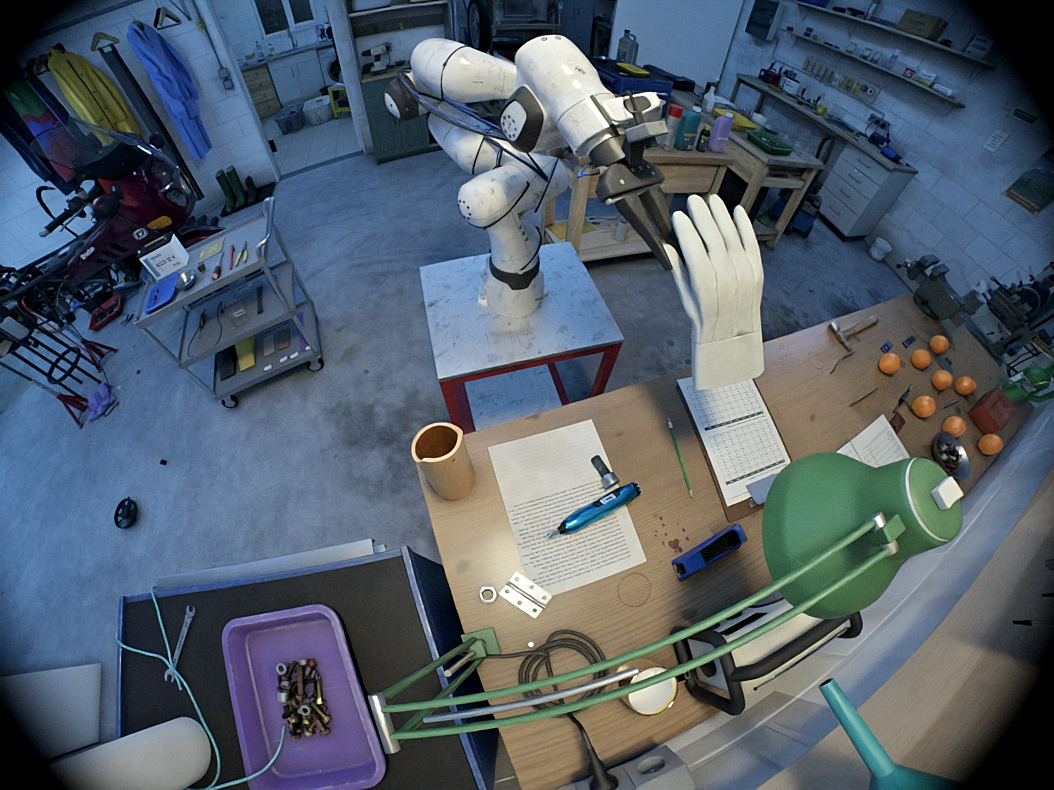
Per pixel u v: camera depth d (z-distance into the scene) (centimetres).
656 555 61.7
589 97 35.9
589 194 167.3
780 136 198.7
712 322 43.4
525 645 54.0
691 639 46.5
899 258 251.5
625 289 218.5
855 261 259.4
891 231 250.8
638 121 33.7
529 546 63.0
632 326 203.9
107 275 128.6
